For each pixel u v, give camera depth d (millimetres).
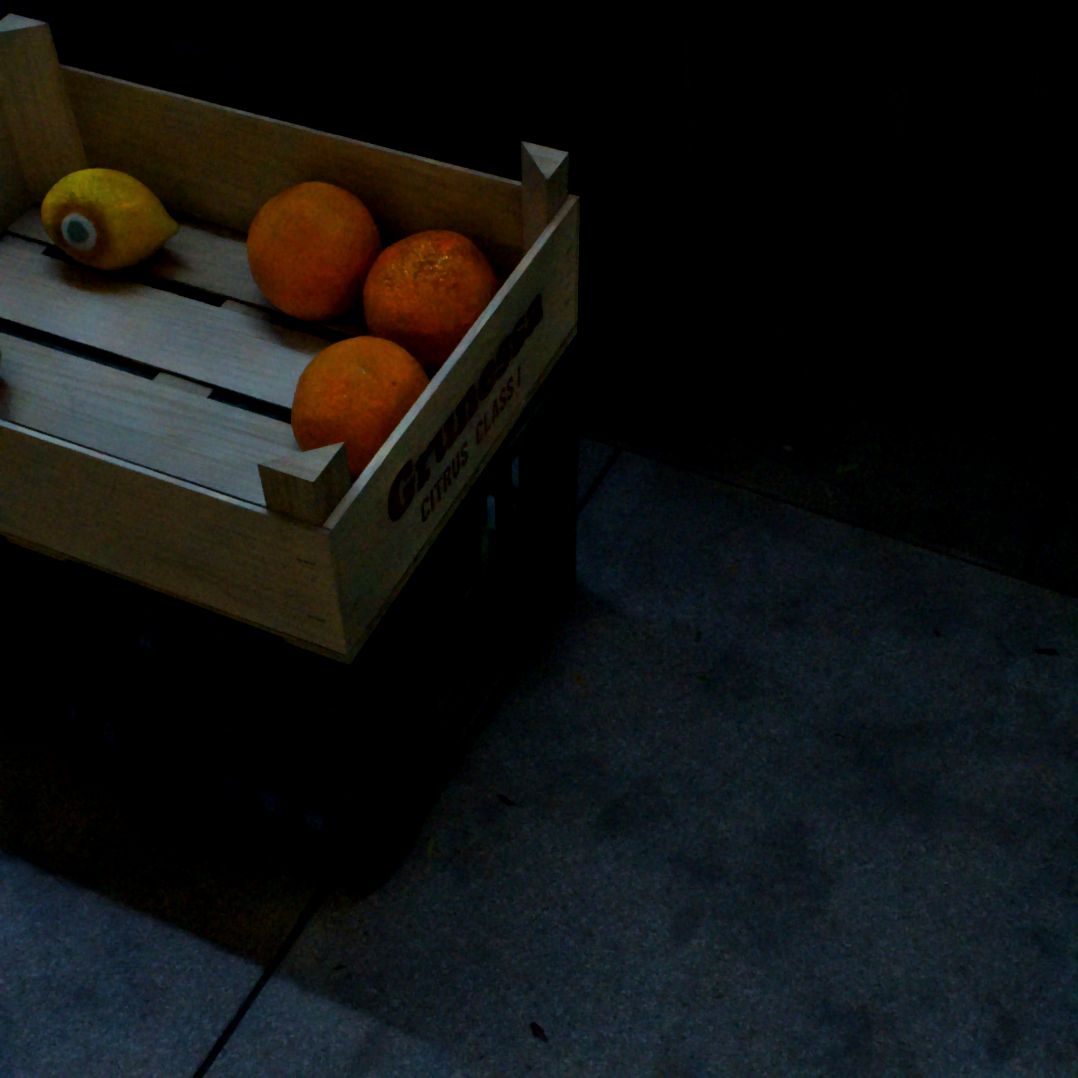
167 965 933
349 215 900
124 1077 888
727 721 1044
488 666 1078
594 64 1589
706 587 1122
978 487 1183
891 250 1314
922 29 1109
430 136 1127
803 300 1334
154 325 953
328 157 931
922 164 1186
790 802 1001
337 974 927
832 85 1552
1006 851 975
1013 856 972
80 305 967
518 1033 901
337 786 874
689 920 946
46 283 982
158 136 981
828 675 1068
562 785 1012
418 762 955
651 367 1280
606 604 1113
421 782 974
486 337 812
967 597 1111
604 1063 888
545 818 996
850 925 943
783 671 1071
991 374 1268
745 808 998
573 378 956
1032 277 1271
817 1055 889
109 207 942
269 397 908
